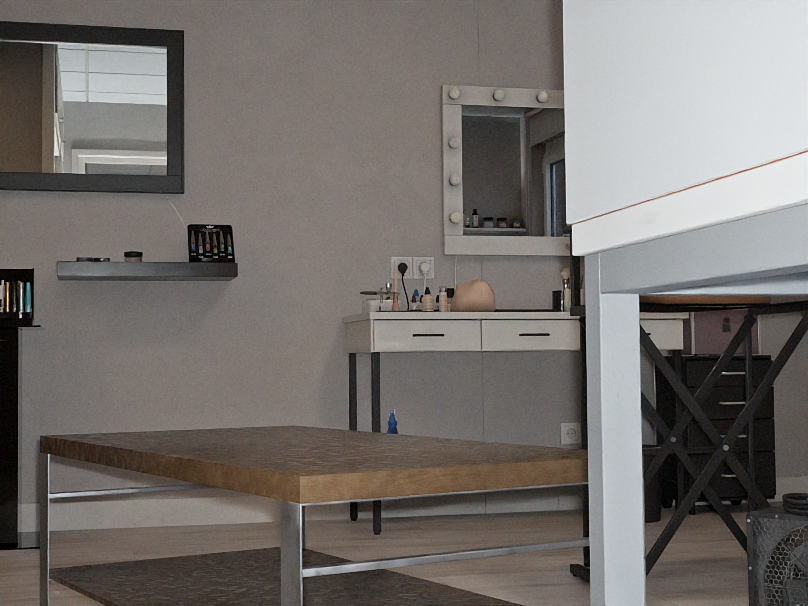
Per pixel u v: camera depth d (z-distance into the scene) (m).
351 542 4.163
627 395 1.311
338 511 4.773
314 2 4.858
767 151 0.937
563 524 4.562
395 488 1.740
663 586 3.302
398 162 4.907
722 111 1.007
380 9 4.919
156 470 2.105
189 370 4.678
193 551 4.000
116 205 4.644
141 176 4.630
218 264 4.473
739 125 0.979
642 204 1.177
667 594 3.190
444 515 4.863
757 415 4.853
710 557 3.774
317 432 2.691
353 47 4.886
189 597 2.335
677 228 1.103
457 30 4.990
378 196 4.881
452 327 4.421
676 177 1.091
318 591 2.382
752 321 3.533
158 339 4.657
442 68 4.967
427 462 1.868
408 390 4.873
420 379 4.886
